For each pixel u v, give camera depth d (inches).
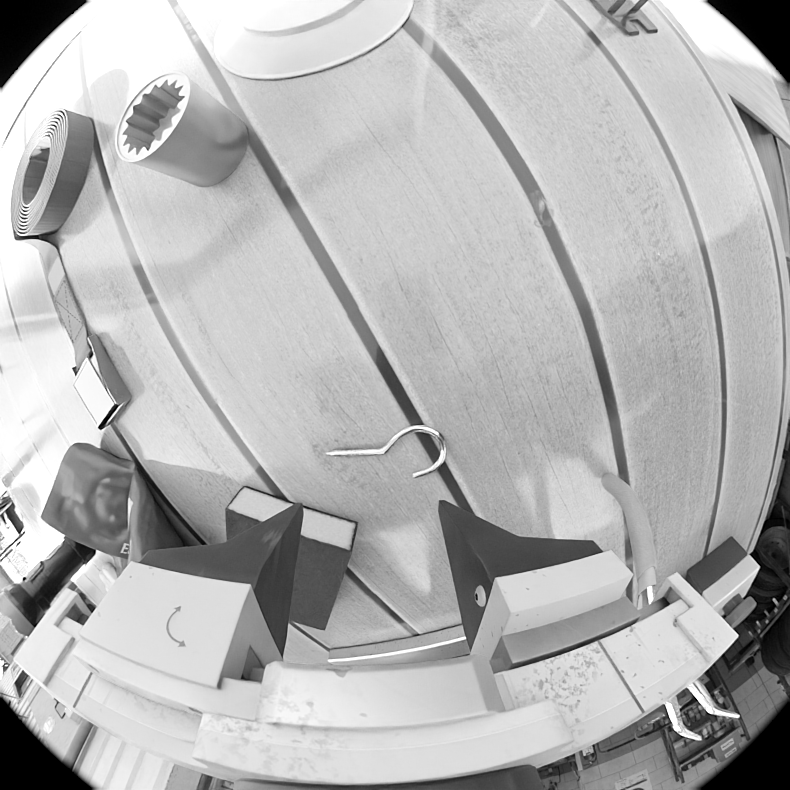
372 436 5.91
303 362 5.48
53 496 5.14
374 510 6.53
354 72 3.62
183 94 2.33
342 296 5.07
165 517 6.74
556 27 2.82
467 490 6.25
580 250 4.56
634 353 5.10
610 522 6.54
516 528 6.60
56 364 5.77
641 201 4.09
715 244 4.09
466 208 4.48
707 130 3.08
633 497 4.90
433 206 4.50
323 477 6.29
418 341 5.27
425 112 3.91
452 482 6.20
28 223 3.46
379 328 5.23
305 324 5.25
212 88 3.60
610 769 47.19
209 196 4.46
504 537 3.42
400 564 7.11
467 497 6.31
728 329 4.69
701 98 2.73
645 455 5.85
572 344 5.14
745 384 5.08
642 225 4.25
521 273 4.79
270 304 5.15
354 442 5.98
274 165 4.29
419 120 3.97
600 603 2.31
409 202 4.50
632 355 5.12
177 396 5.85
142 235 4.67
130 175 4.17
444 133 4.04
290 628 8.73
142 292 5.09
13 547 79.20
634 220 4.24
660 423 5.57
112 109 3.41
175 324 5.31
